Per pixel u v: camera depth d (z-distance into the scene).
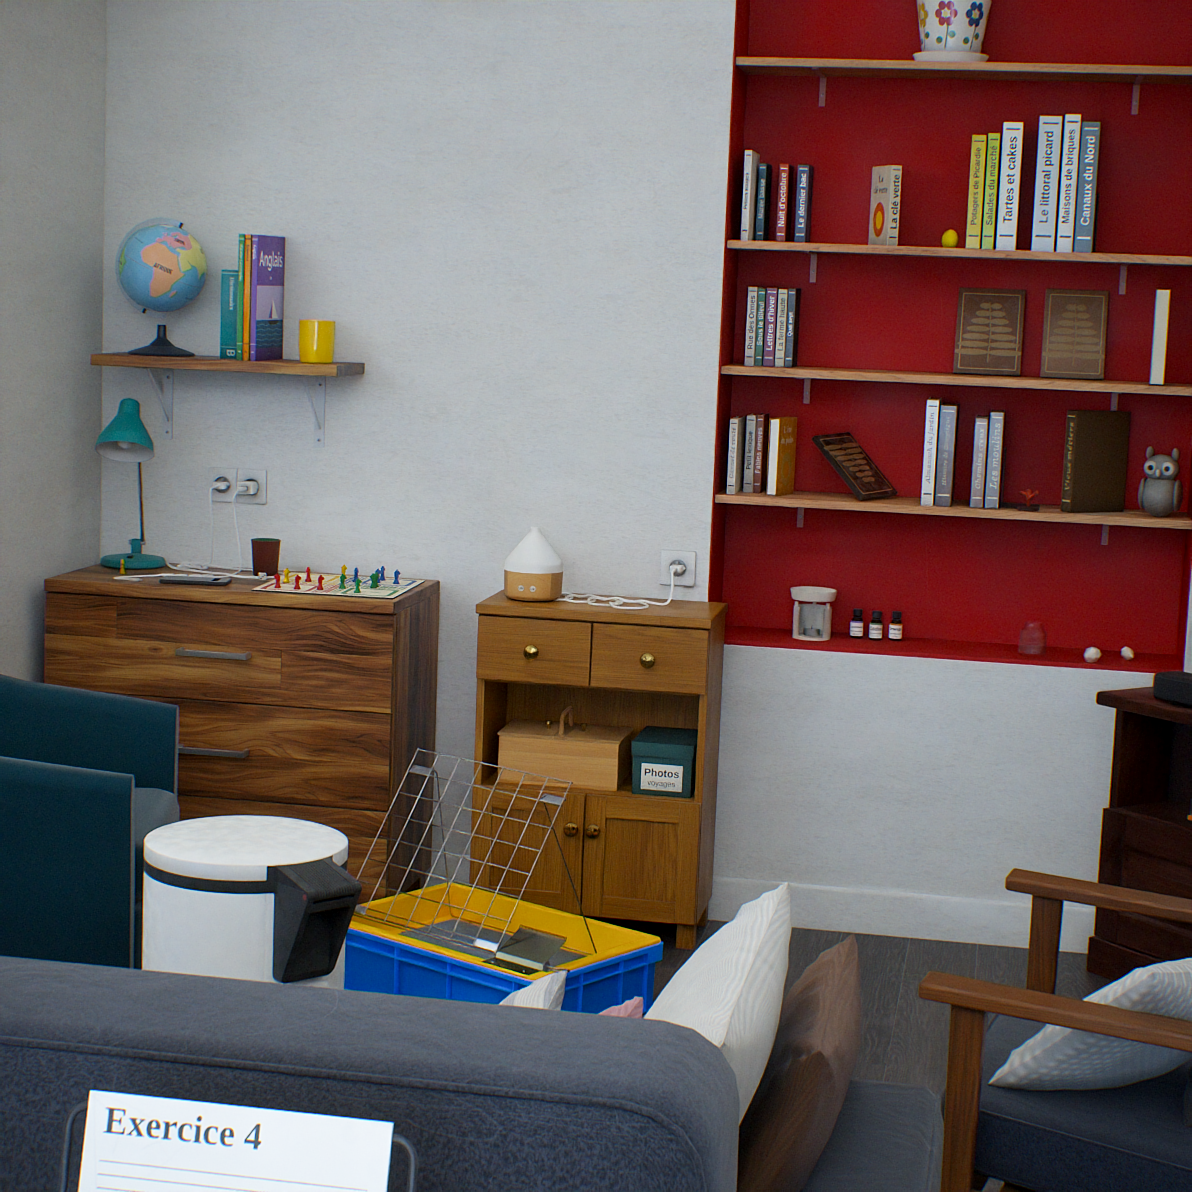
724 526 5.453
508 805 5.098
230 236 5.361
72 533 5.346
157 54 5.339
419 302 5.297
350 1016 1.742
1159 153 5.181
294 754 5.050
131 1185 1.539
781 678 5.249
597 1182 1.633
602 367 5.237
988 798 5.195
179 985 1.792
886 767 5.229
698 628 4.987
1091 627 5.338
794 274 5.365
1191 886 4.794
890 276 5.324
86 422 5.385
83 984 1.790
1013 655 5.200
